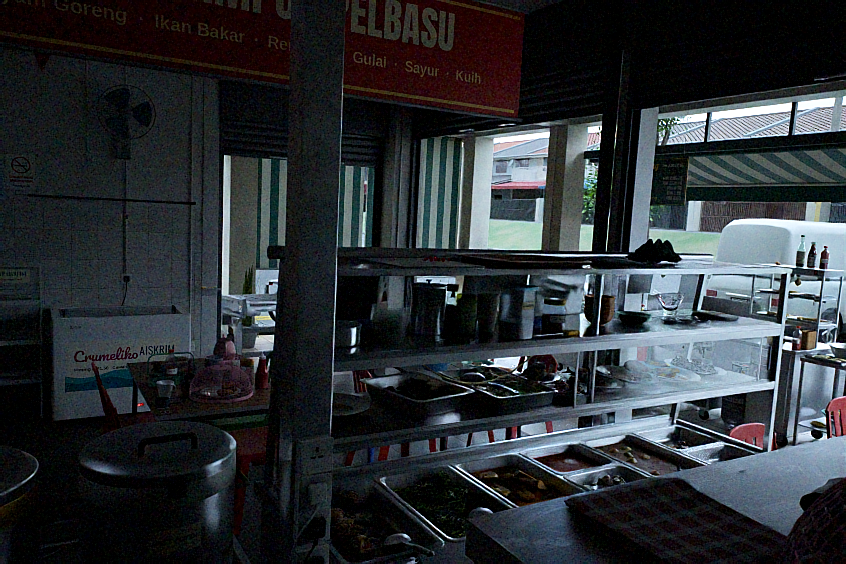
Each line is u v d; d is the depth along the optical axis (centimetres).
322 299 160.6
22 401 568.5
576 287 279.5
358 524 214.7
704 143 700.7
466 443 533.1
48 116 552.9
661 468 276.2
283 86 331.5
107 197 581.7
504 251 256.2
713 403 623.1
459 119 625.4
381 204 721.3
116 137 575.6
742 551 60.8
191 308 628.5
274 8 325.6
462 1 377.4
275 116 640.8
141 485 162.1
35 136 550.1
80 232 574.6
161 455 169.7
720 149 684.7
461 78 383.1
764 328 278.1
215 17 312.5
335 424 201.3
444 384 232.5
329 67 154.6
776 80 359.8
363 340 202.2
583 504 68.9
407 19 361.7
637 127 450.0
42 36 279.7
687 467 275.5
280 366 219.0
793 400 554.4
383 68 358.1
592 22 458.5
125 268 593.9
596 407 234.3
